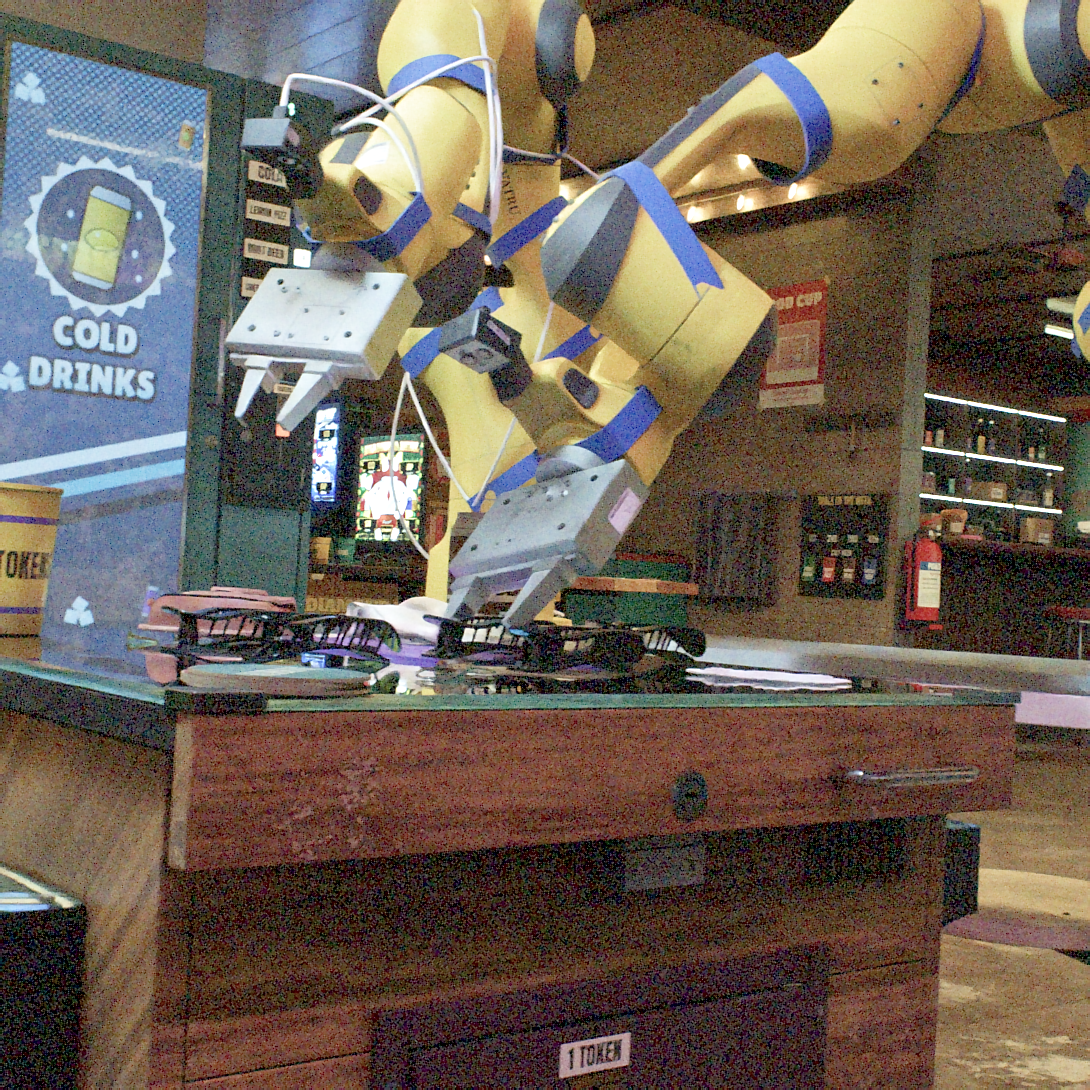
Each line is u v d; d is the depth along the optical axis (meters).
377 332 1.196
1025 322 11.242
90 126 3.234
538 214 1.759
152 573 3.331
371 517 9.189
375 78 6.482
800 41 5.345
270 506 3.496
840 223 7.530
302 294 1.251
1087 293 1.510
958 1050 2.639
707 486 8.134
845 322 7.469
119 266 3.277
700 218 8.039
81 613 3.236
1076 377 13.002
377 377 1.203
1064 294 10.096
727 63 6.062
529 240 1.757
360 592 8.626
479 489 1.782
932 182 7.276
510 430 1.755
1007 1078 2.498
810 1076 0.998
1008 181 7.529
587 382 1.137
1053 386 13.168
